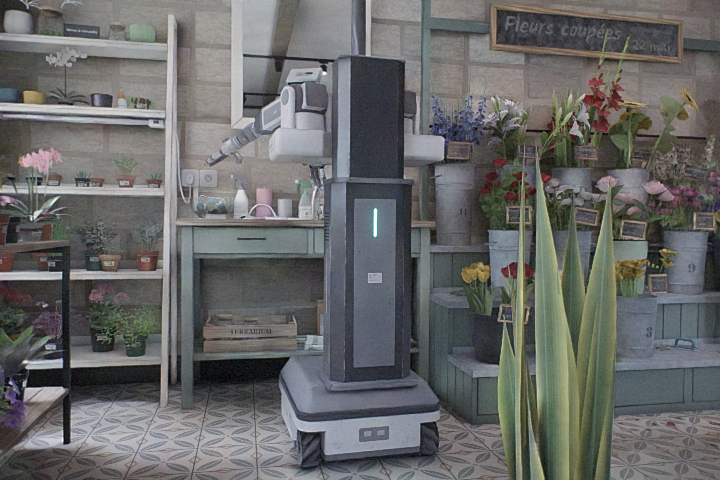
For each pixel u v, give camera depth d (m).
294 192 2.953
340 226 1.829
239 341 2.523
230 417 2.332
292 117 2.026
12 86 2.681
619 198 2.884
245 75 2.870
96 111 2.517
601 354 0.989
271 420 2.300
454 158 2.777
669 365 2.419
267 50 2.888
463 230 2.828
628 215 2.902
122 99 2.678
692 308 2.768
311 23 2.928
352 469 1.849
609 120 3.295
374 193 1.842
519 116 3.031
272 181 2.930
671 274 2.881
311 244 2.516
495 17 3.049
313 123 2.048
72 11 2.724
